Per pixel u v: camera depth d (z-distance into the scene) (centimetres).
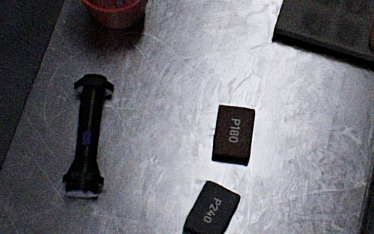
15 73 212.9
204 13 129.4
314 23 129.7
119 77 124.8
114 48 126.3
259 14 130.1
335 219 119.9
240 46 128.0
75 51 125.6
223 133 120.7
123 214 117.8
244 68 126.8
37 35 216.9
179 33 127.9
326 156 123.0
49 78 123.9
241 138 120.7
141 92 124.2
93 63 125.2
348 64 128.3
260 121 124.1
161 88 124.7
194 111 123.8
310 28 129.3
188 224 115.8
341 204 120.7
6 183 118.1
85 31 126.9
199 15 129.2
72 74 124.4
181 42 127.5
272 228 118.7
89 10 120.9
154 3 129.3
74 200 118.0
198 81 125.5
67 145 120.6
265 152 122.5
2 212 116.6
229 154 119.8
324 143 123.7
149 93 124.3
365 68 128.3
